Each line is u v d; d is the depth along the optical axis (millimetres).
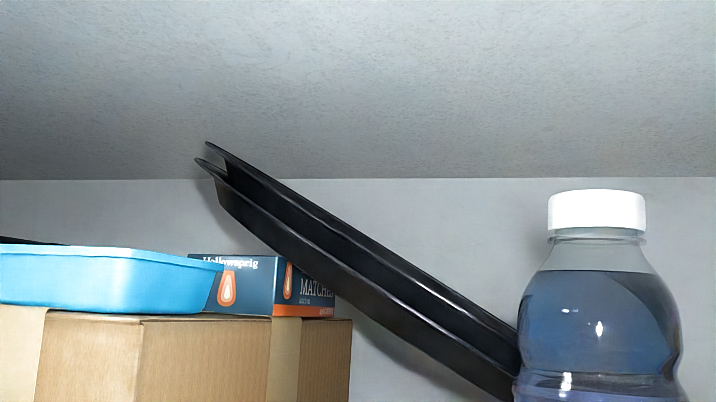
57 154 648
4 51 428
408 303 364
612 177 576
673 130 464
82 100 501
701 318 536
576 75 395
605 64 379
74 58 430
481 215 602
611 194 268
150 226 701
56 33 398
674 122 450
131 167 671
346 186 645
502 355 354
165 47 404
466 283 595
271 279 396
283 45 389
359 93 447
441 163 577
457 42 368
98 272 276
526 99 434
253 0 343
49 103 513
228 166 449
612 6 322
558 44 361
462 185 612
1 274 289
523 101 437
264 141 559
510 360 353
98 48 413
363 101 459
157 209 702
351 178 645
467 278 595
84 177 726
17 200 758
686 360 533
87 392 259
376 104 462
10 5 369
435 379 587
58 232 733
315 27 365
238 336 338
